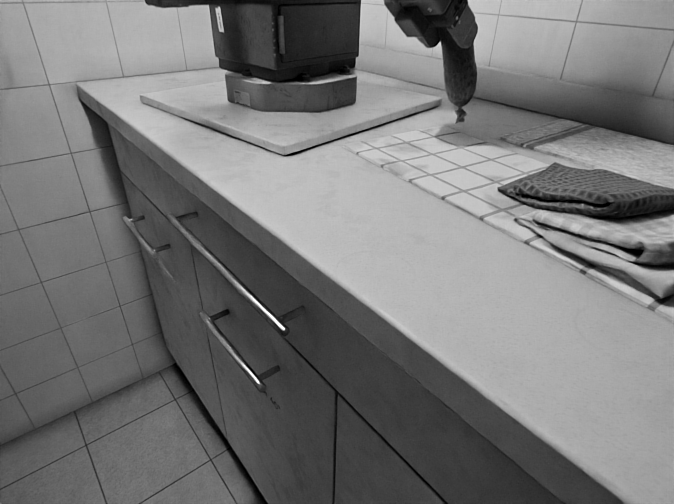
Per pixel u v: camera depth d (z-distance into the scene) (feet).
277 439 2.499
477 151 2.009
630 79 2.281
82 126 3.252
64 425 4.111
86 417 4.189
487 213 1.472
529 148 2.086
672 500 0.680
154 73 3.405
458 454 1.201
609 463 0.730
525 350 0.949
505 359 0.925
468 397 0.894
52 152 3.203
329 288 1.198
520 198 1.541
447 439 1.219
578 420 0.800
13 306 3.490
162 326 4.320
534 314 1.051
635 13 2.175
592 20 2.329
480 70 2.847
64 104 3.122
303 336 1.755
